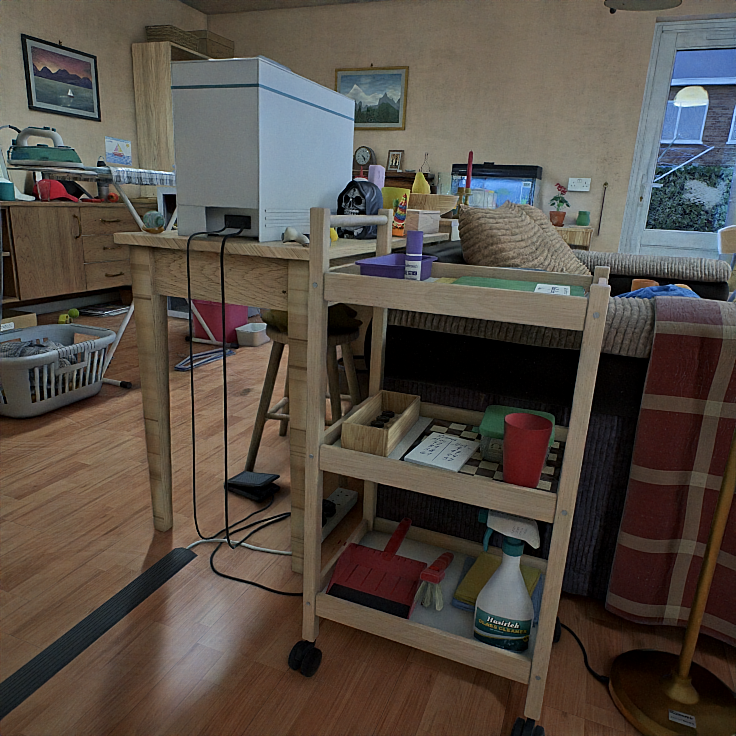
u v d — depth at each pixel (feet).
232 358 9.975
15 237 10.328
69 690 3.247
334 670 3.475
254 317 13.416
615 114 13.094
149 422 4.539
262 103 3.691
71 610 3.860
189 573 4.294
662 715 3.149
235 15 15.891
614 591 3.642
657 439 3.339
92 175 7.617
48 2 11.821
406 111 14.804
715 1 11.938
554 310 2.443
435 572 3.359
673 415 3.280
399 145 15.081
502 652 2.960
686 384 3.233
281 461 6.185
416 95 14.615
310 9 15.085
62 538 4.644
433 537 4.002
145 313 4.266
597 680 3.497
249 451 5.859
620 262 7.937
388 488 4.400
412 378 4.004
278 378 9.003
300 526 4.239
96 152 13.449
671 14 12.265
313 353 2.924
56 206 11.008
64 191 11.387
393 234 5.203
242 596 4.076
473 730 3.123
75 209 11.405
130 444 6.416
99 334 8.007
